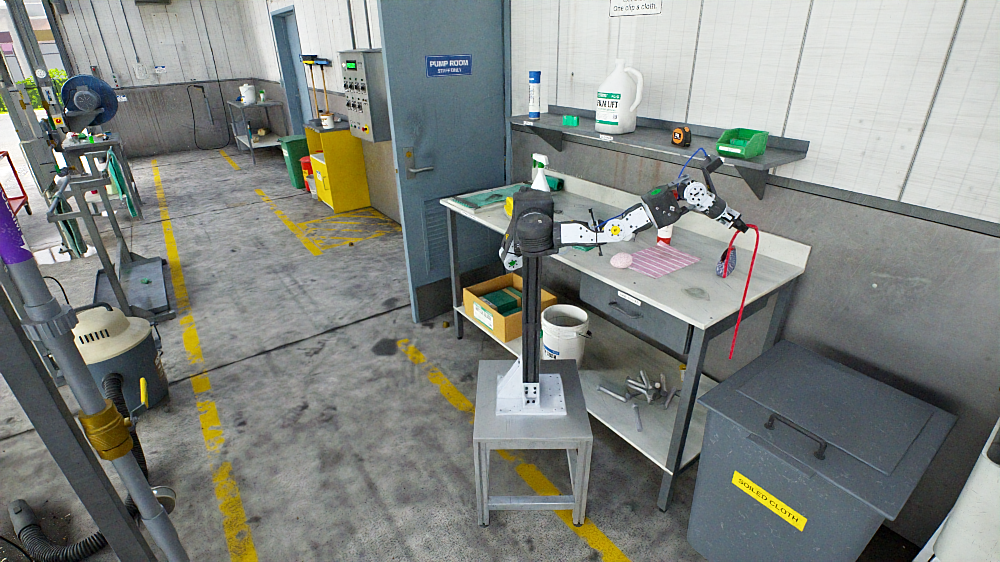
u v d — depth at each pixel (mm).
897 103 1382
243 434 2256
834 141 1551
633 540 1745
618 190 2366
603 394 2133
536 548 1726
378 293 3535
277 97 7757
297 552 1717
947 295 1411
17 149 9758
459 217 3034
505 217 2291
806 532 1284
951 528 1067
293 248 4352
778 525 1357
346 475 2036
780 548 1376
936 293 1434
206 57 8506
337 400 2473
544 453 2134
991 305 1328
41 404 706
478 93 2785
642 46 2041
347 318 3218
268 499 1925
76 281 3806
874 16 1365
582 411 1697
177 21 8060
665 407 2020
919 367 1525
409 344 2929
